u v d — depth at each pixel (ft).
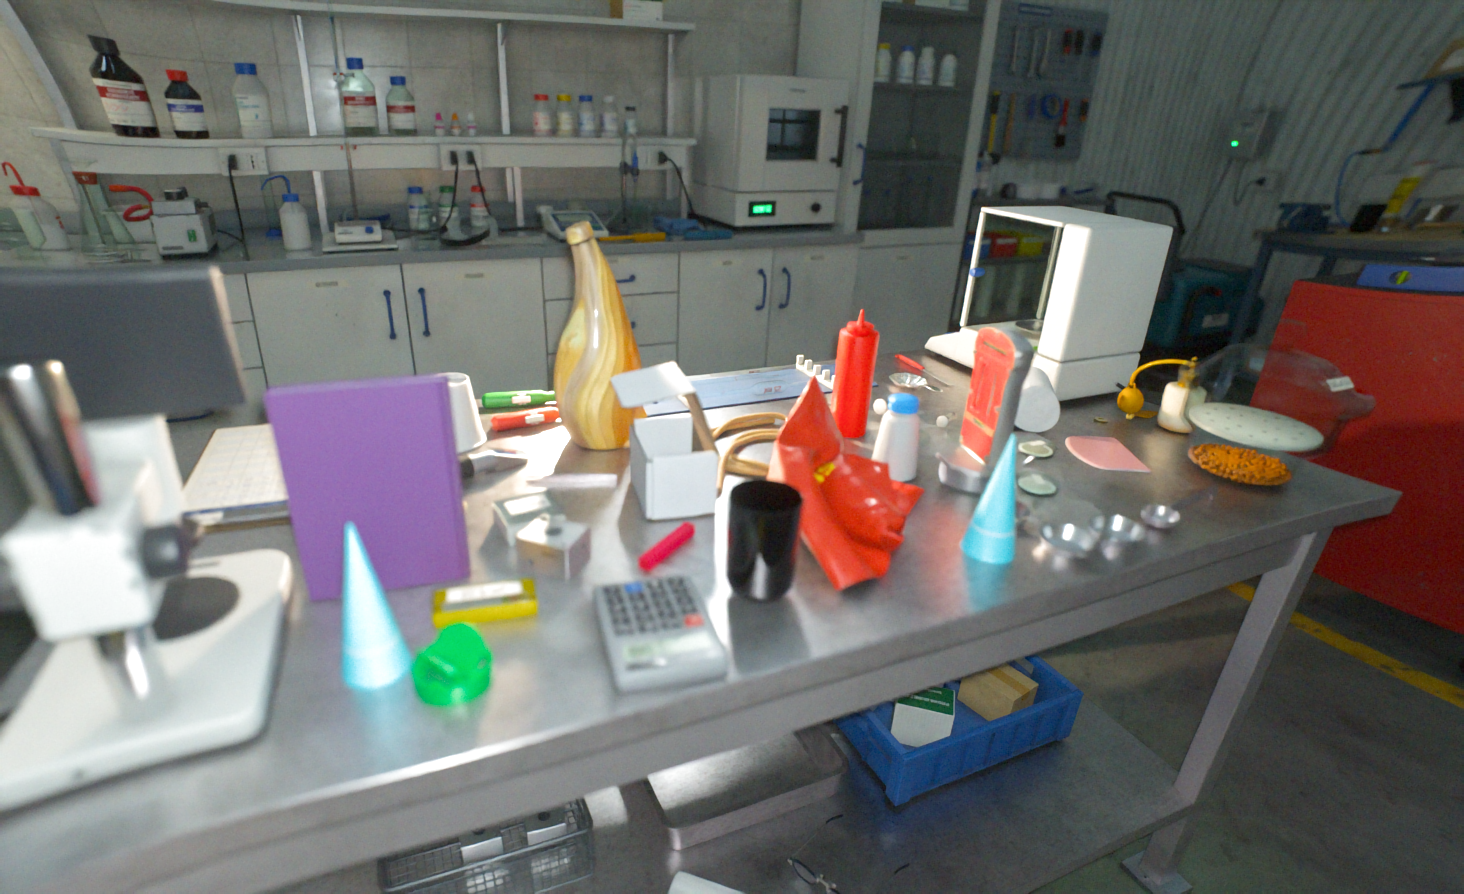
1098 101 11.841
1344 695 6.095
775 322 8.801
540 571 2.529
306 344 6.899
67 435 1.475
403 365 7.322
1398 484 6.363
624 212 8.435
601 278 3.210
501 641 2.225
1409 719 5.942
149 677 1.727
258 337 6.714
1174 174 13.186
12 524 6.526
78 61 6.992
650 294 8.047
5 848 1.612
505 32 7.872
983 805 4.127
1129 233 3.829
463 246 7.179
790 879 3.697
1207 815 4.962
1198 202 13.710
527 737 1.892
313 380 7.047
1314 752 5.527
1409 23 11.448
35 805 1.685
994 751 4.329
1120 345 4.142
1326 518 3.165
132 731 1.726
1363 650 6.626
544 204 8.725
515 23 8.035
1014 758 4.441
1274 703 5.952
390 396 2.183
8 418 1.419
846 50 8.635
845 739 4.554
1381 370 6.340
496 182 8.823
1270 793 5.162
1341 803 5.164
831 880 3.696
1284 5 12.452
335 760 1.797
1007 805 4.127
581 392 3.304
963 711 4.722
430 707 1.974
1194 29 12.041
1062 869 3.788
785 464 2.738
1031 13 10.649
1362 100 11.734
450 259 7.038
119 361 1.810
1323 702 6.001
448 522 2.403
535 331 7.705
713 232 8.093
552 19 7.758
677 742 2.294
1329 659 6.483
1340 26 11.934
